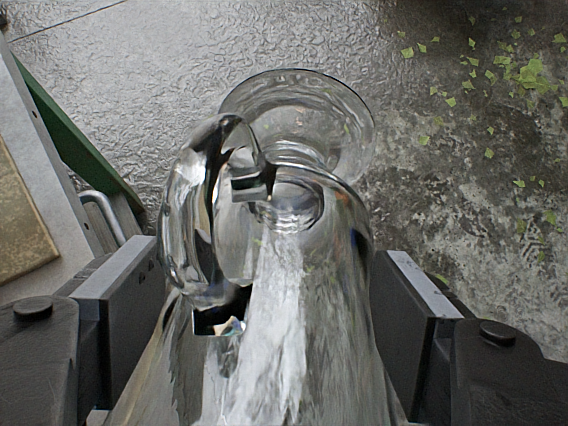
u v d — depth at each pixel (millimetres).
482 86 1263
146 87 1143
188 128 1129
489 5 1339
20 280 247
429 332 71
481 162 1202
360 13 1277
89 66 1140
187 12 1213
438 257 1120
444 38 1290
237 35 1213
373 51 1250
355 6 1282
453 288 1104
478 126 1229
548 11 1359
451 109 1232
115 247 840
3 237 246
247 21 1227
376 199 1140
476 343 61
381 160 1169
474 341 62
